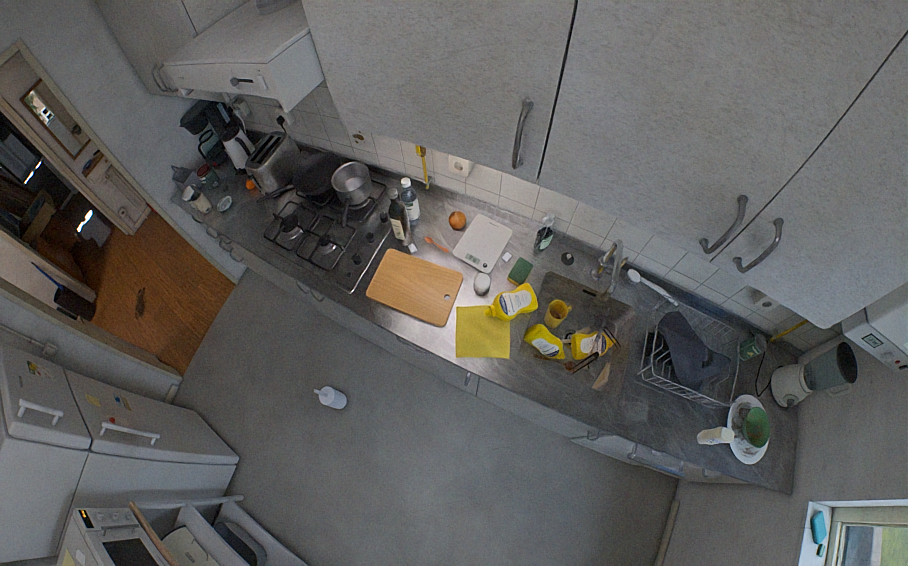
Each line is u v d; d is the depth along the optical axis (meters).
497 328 1.079
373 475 1.622
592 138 0.491
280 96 0.537
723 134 0.360
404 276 1.152
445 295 1.127
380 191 1.352
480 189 1.223
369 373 1.891
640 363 1.018
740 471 0.815
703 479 1.242
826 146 0.261
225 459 1.440
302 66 0.552
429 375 1.892
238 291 2.134
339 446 1.687
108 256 2.318
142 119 1.055
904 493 0.292
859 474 0.473
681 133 0.399
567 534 1.469
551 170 0.591
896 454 0.364
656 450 0.890
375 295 1.118
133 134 1.036
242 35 0.548
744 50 0.257
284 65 0.509
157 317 2.014
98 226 2.544
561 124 0.498
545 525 1.499
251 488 1.527
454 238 1.245
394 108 0.628
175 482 1.069
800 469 0.747
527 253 1.216
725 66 0.288
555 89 0.450
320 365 1.904
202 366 1.857
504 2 0.367
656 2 0.277
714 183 0.428
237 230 1.281
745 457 0.820
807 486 0.676
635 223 0.590
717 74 0.303
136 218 2.422
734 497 1.050
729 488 1.113
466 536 1.480
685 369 0.950
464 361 1.032
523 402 1.291
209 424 1.679
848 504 0.498
